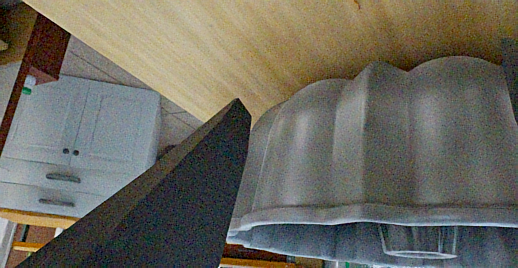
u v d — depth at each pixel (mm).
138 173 2172
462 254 349
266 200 203
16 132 2133
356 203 165
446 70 186
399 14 193
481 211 145
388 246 261
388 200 165
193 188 111
